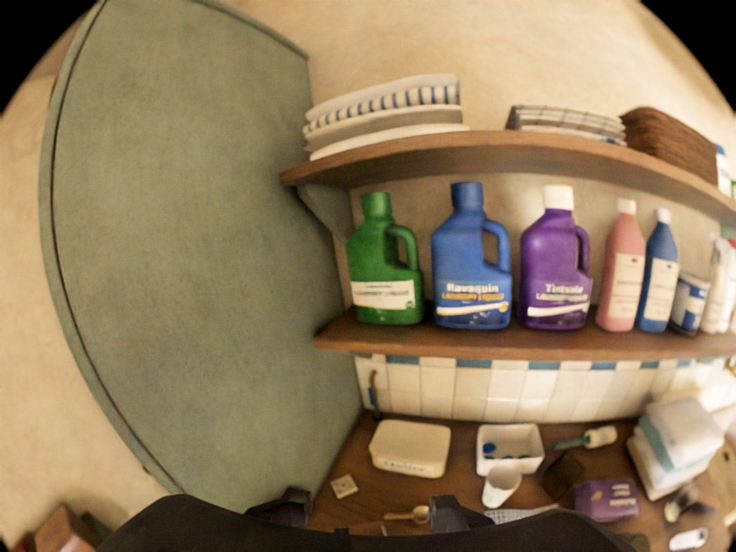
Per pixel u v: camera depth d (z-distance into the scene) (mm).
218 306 312
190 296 266
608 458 394
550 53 192
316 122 299
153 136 160
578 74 191
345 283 660
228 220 311
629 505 219
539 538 55
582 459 436
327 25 309
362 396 809
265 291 402
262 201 372
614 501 254
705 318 176
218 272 307
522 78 269
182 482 226
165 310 232
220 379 315
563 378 526
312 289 538
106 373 156
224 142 268
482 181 430
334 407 642
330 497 524
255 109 302
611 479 308
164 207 209
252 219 357
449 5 198
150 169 175
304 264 505
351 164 312
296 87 382
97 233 134
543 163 278
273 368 426
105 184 126
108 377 158
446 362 642
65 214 89
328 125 292
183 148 208
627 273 258
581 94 221
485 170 388
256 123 315
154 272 213
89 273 133
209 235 284
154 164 177
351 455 650
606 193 313
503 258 367
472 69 302
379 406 802
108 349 160
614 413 487
